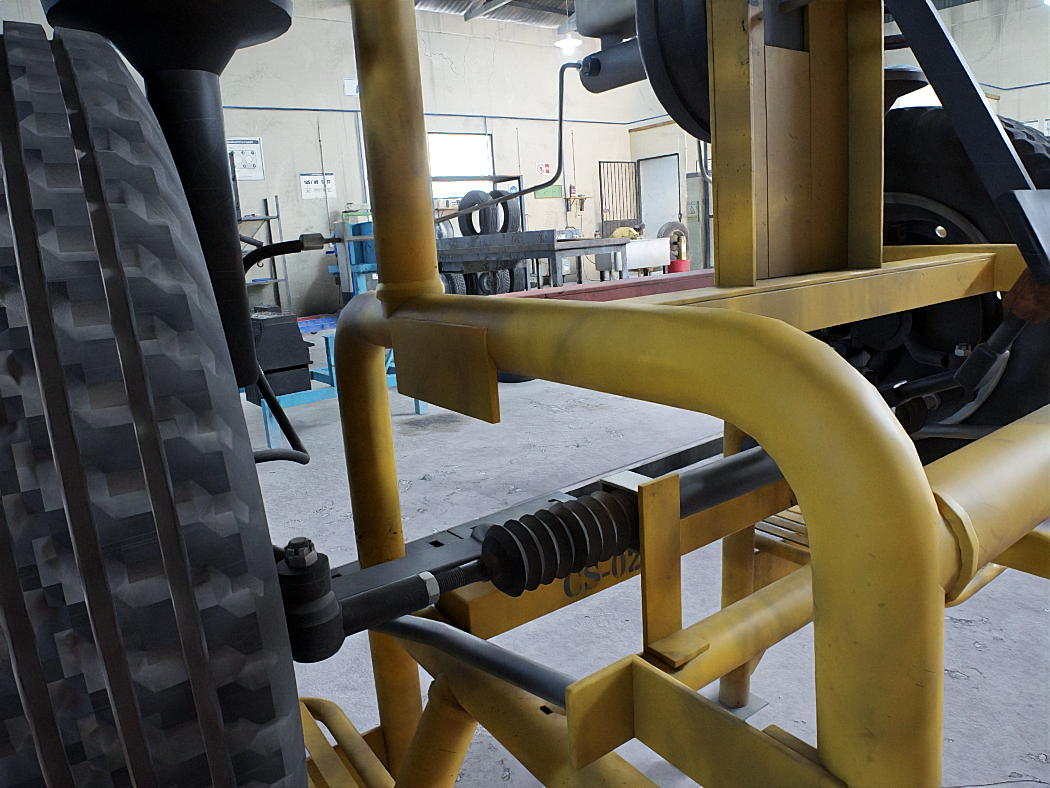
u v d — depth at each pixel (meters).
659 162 13.660
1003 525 0.281
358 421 0.669
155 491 0.248
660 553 0.561
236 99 8.898
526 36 11.450
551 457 2.798
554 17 11.591
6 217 0.241
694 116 0.542
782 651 1.421
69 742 0.224
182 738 0.251
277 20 0.476
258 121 9.100
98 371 0.238
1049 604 1.489
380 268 0.544
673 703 0.340
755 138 0.517
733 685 1.097
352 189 10.001
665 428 3.060
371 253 3.875
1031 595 1.532
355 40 0.512
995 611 1.486
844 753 0.267
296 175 9.495
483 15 11.052
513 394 3.965
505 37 11.211
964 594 0.897
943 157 0.892
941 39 0.432
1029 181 0.410
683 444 2.818
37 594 0.219
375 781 0.651
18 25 0.342
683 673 0.558
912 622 0.248
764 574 1.118
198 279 0.280
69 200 0.255
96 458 0.232
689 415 3.262
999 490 0.287
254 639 0.261
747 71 0.462
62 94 0.293
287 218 9.497
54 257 0.243
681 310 0.323
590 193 12.693
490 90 11.168
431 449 3.024
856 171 0.582
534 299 0.422
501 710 0.523
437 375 0.494
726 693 1.107
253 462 0.285
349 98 9.800
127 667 0.236
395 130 0.515
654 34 0.512
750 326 0.287
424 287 0.541
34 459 0.225
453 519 2.244
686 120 0.553
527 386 4.148
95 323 0.247
